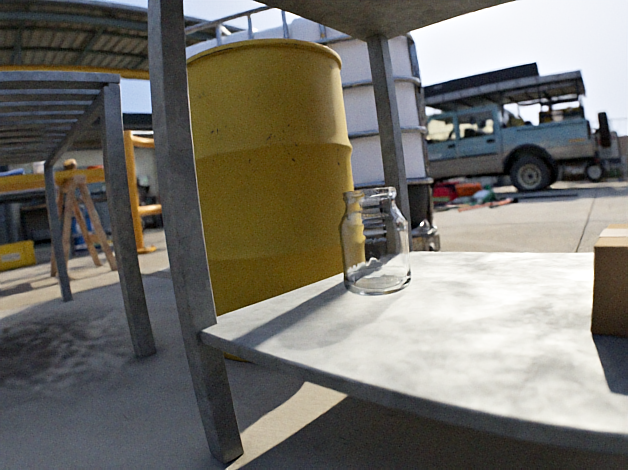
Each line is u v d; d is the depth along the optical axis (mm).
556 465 303
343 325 352
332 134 714
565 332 254
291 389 574
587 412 154
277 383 599
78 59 5507
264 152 646
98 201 7790
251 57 632
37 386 600
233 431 405
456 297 390
